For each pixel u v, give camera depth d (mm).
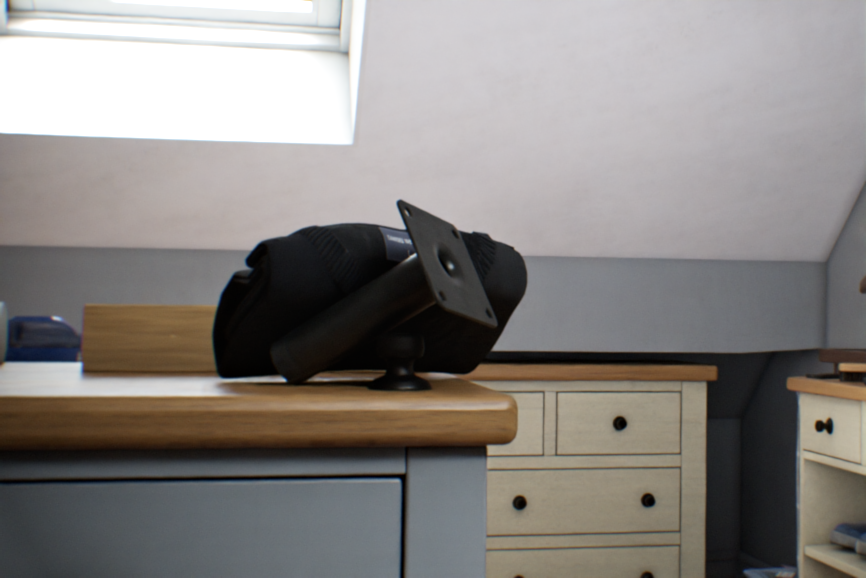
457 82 3484
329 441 759
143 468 751
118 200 3650
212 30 3732
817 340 4218
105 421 733
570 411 4041
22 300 3729
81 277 3763
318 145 3589
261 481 765
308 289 830
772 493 4629
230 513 761
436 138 3624
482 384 3991
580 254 4058
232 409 747
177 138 3508
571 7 3346
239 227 3787
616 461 4069
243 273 849
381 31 3328
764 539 4692
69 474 743
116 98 3551
